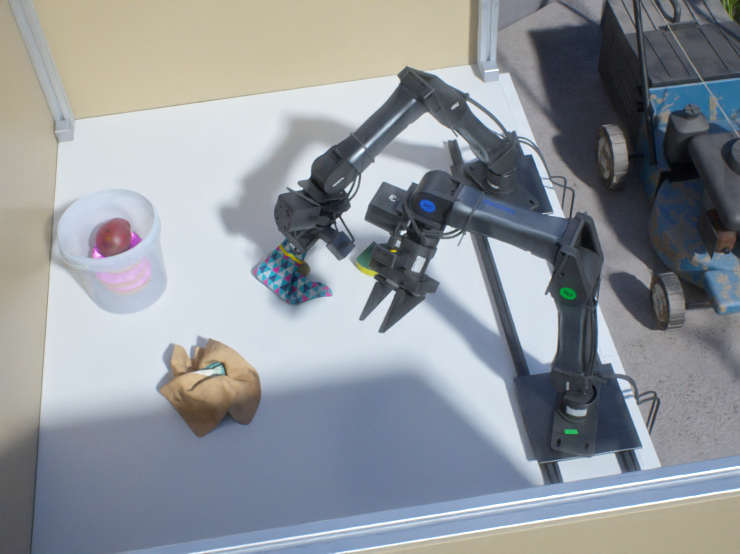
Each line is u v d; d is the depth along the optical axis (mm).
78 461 1888
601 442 1815
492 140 2061
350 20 2410
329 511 1791
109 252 2024
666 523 1064
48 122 2402
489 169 2194
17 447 1793
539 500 1050
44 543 1786
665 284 2883
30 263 2059
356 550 1025
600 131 3327
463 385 1943
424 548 1028
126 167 2395
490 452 1846
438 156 2353
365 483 1822
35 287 2069
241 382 1932
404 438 1876
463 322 2040
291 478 1838
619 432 1826
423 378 1959
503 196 2207
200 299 2121
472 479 1813
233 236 2231
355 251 2180
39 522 1813
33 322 2015
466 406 1912
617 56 3455
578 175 3423
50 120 2425
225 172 2363
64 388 1997
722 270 2917
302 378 1977
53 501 1838
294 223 1884
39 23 2286
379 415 1912
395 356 1996
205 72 2466
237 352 1943
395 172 2328
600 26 3916
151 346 2050
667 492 1044
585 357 1701
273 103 2511
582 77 3746
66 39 2341
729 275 2903
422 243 1632
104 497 1837
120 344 2058
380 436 1882
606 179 3330
